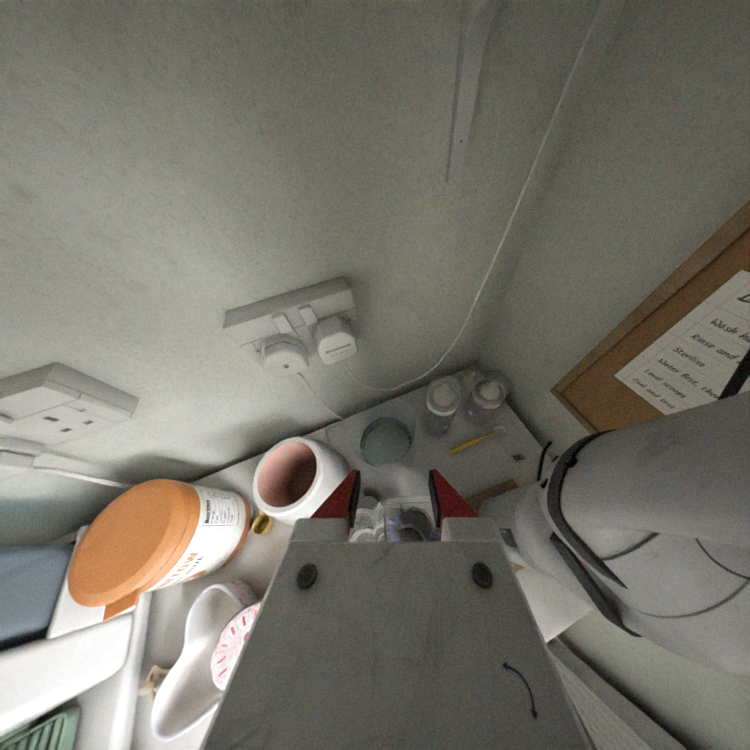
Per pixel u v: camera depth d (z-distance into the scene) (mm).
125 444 345
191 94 145
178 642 339
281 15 137
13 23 111
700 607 107
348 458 475
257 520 410
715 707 343
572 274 313
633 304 262
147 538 278
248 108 158
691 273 202
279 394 400
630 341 266
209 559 338
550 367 405
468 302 417
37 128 133
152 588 284
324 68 158
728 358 201
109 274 194
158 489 310
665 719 449
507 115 221
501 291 431
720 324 198
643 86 200
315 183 202
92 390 246
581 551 139
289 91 159
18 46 115
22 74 121
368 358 424
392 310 356
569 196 283
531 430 520
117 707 290
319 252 248
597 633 561
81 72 126
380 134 195
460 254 326
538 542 213
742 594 102
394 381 528
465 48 170
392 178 223
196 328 257
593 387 329
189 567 311
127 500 305
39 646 251
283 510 303
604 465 125
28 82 123
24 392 206
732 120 168
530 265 370
